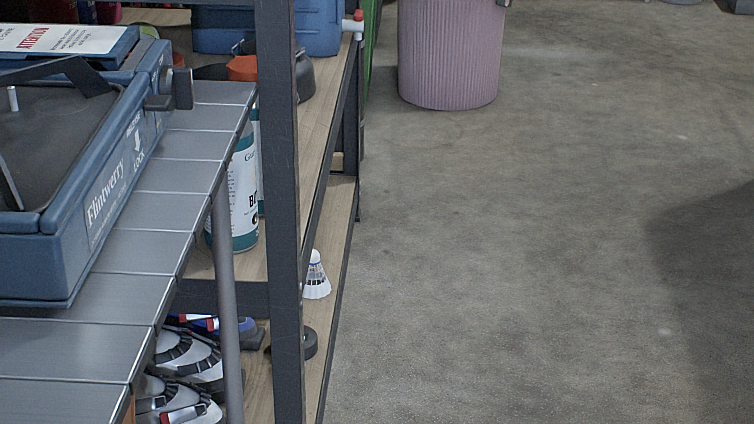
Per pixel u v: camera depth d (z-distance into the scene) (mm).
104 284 727
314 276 1878
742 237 2230
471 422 1695
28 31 913
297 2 1797
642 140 2654
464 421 1697
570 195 2388
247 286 1210
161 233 789
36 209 667
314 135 1563
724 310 1986
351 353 1854
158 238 783
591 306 1993
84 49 876
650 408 1731
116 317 692
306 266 1304
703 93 2933
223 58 1842
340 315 1957
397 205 2337
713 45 3280
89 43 889
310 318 1777
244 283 1208
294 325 1231
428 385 1778
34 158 743
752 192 2411
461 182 2439
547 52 3207
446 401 1741
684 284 2065
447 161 2535
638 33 3371
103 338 671
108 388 627
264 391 1605
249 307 1225
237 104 1007
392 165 2513
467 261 2131
